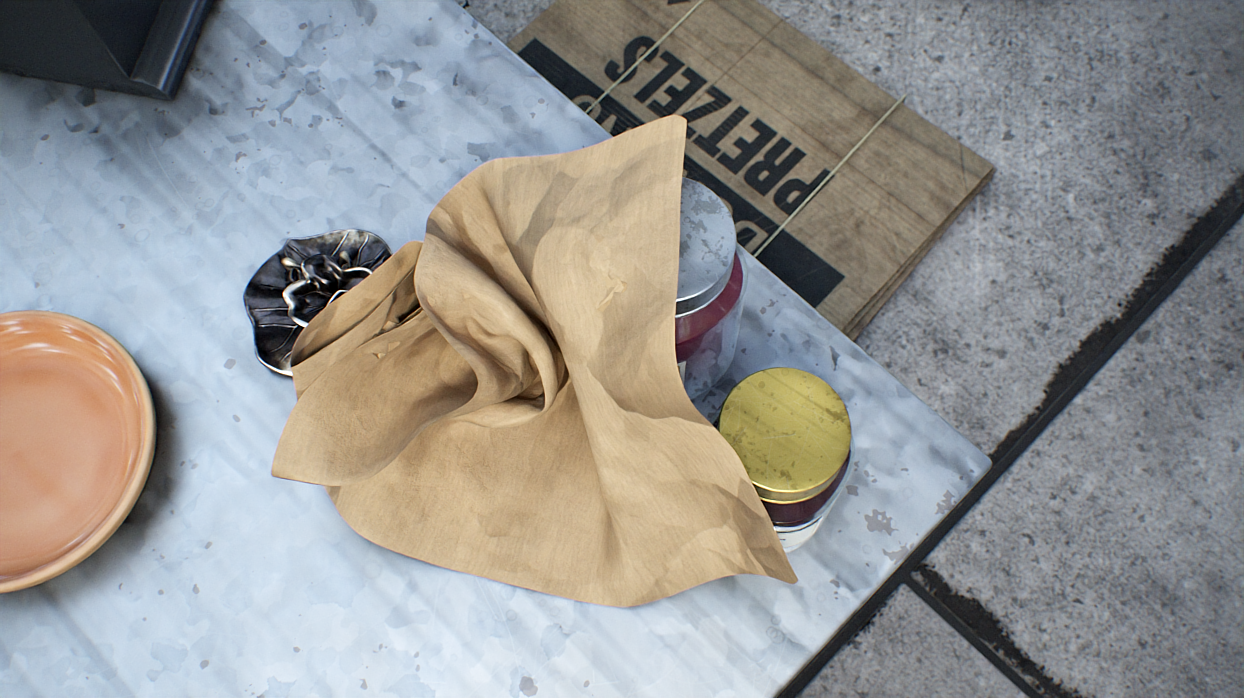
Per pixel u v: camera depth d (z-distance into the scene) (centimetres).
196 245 71.9
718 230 56.6
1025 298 154.2
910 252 153.2
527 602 63.1
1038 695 135.7
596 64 165.7
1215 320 152.4
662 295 53.7
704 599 62.9
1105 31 169.9
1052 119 164.5
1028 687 136.1
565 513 64.4
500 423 61.8
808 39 166.4
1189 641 137.1
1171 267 155.4
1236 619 137.9
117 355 66.3
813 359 68.0
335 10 78.4
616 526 60.9
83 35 70.4
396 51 77.0
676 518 59.8
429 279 58.4
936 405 148.9
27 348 68.4
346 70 76.5
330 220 72.3
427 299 58.5
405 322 60.6
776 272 152.6
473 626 62.7
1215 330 151.8
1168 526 142.3
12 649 62.9
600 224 56.4
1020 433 147.2
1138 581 139.9
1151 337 151.7
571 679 61.5
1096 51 168.6
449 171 73.4
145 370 68.8
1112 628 137.9
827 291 151.4
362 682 61.7
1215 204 158.8
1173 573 140.1
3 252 72.0
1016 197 160.0
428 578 63.7
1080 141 163.1
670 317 53.1
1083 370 150.4
